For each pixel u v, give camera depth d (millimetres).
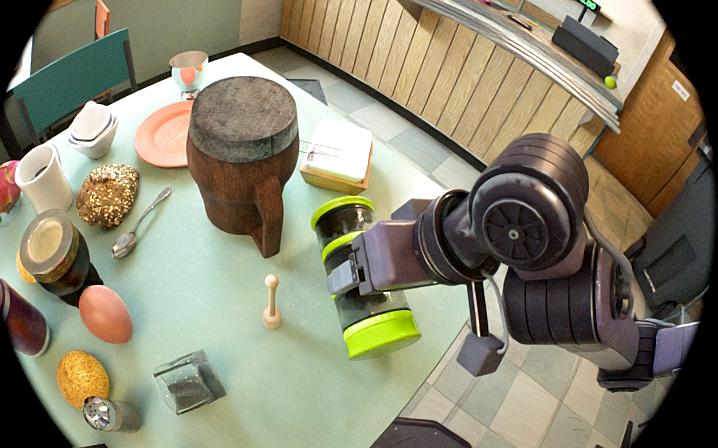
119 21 1197
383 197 507
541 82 1263
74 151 421
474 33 1355
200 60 551
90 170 408
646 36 1523
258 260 394
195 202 424
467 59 1475
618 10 1597
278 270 392
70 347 248
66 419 191
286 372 316
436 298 414
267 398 293
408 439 678
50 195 306
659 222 1391
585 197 148
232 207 348
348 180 462
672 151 1853
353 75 2022
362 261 248
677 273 1249
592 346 175
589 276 144
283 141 304
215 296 350
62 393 193
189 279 354
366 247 242
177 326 315
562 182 133
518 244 154
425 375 344
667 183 2019
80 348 253
